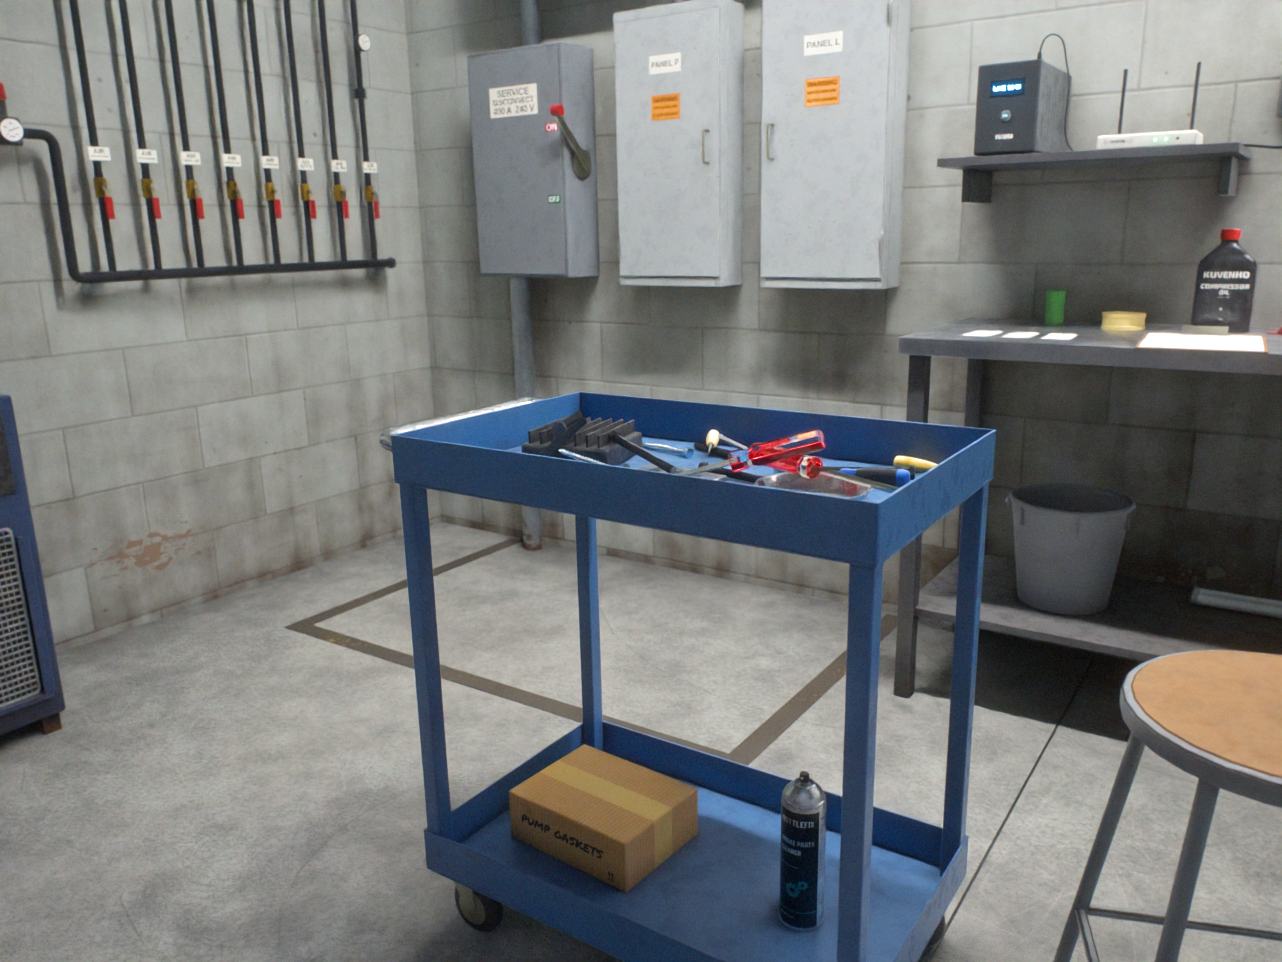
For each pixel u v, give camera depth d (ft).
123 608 9.851
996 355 7.102
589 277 11.166
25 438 8.906
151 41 9.411
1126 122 7.916
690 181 9.662
